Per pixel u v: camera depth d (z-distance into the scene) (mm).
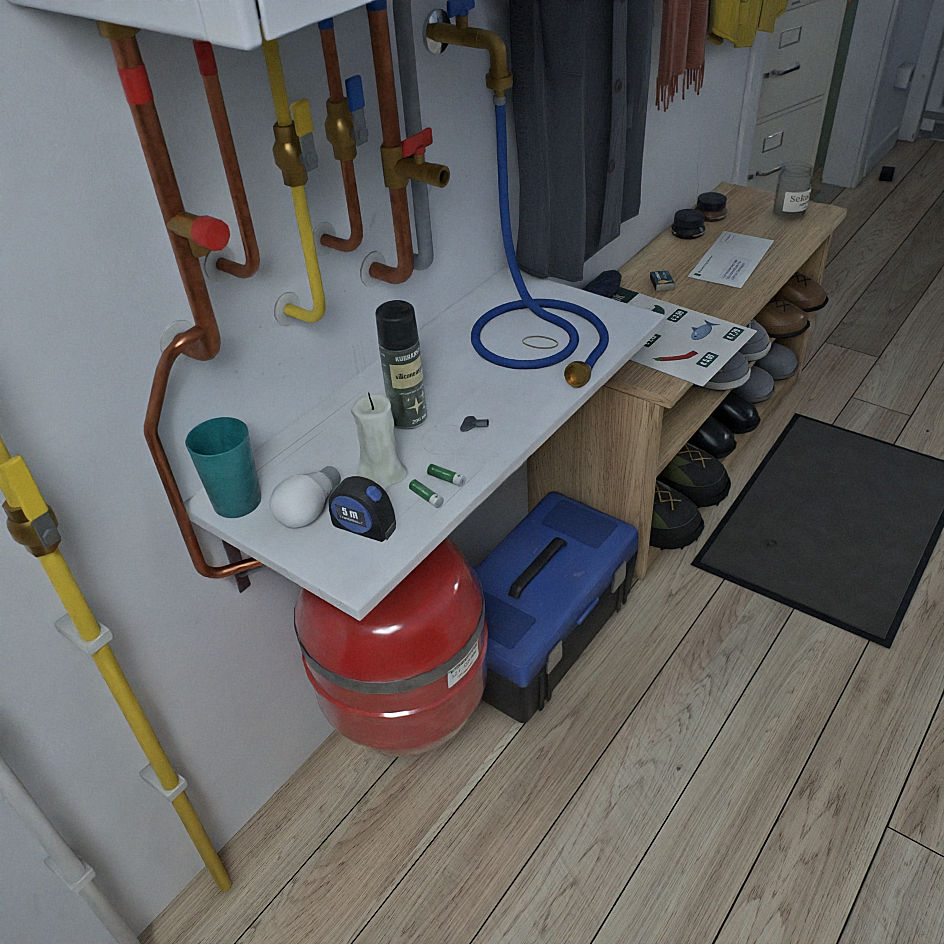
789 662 1664
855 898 1343
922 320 2484
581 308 1365
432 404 1227
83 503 988
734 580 1818
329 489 1074
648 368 1585
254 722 1404
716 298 1747
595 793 1493
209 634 1240
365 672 1180
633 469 1665
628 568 1718
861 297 2592
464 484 1100
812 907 1336
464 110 1271
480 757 1555
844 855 1391
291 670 1434
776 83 2553
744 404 2060
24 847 1106
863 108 2956
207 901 1396
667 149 1845
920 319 2488
